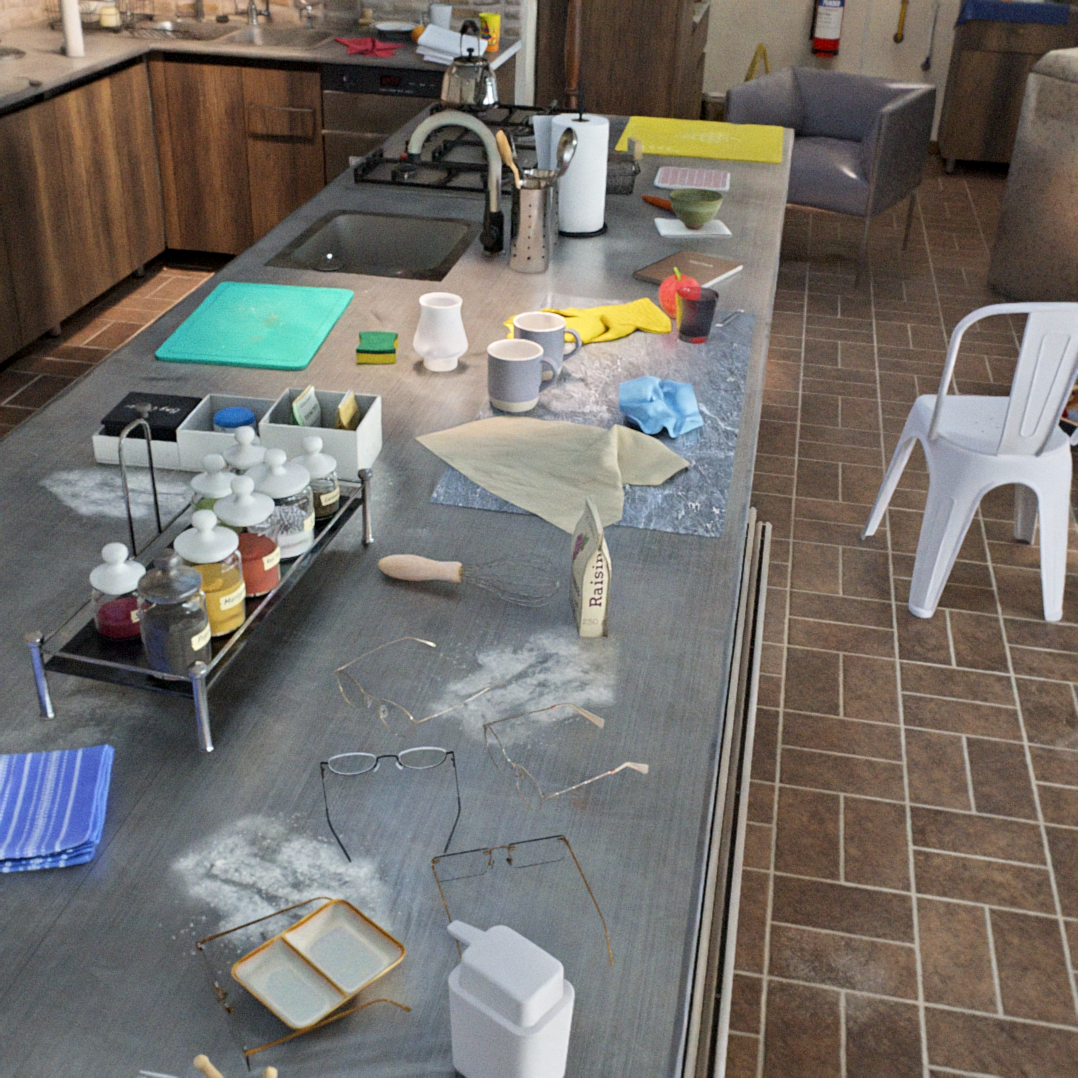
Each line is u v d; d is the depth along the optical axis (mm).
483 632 1636
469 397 2250
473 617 1665
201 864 1276
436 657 1587
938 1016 2309
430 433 2123
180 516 1864
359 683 1537
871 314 5372
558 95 5673
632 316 2558
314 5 5472
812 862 2629
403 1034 1112
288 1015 1116
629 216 3209
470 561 1782
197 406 2026
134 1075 1069
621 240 3041
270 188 5300
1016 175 5409
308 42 5440
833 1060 2223
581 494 1952
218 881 1258
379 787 1381
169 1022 1115
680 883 1275
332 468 1708
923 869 2622
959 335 3065
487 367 2194
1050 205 5317
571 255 2934
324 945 1184
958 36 7214
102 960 1171
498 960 1018
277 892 1248
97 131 4838
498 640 1622
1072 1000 2349
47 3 5494
